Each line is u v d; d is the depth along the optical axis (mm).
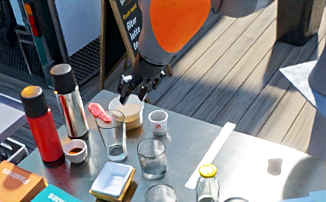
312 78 1542
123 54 3128
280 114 2640
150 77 1047
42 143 1281
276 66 3034
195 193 1169
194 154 1284
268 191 1137
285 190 1131
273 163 1177
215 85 2969
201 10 884
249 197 1131
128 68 3303
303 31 3081
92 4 2973
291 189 1131
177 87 3017
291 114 2625
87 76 3200
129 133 1402
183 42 948
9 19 4033
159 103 2906
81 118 1368
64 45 2903
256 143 1280
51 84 3215
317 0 2971
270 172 1186
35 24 2823
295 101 2713
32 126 1242
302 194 1114
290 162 1203
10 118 1583
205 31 3569
